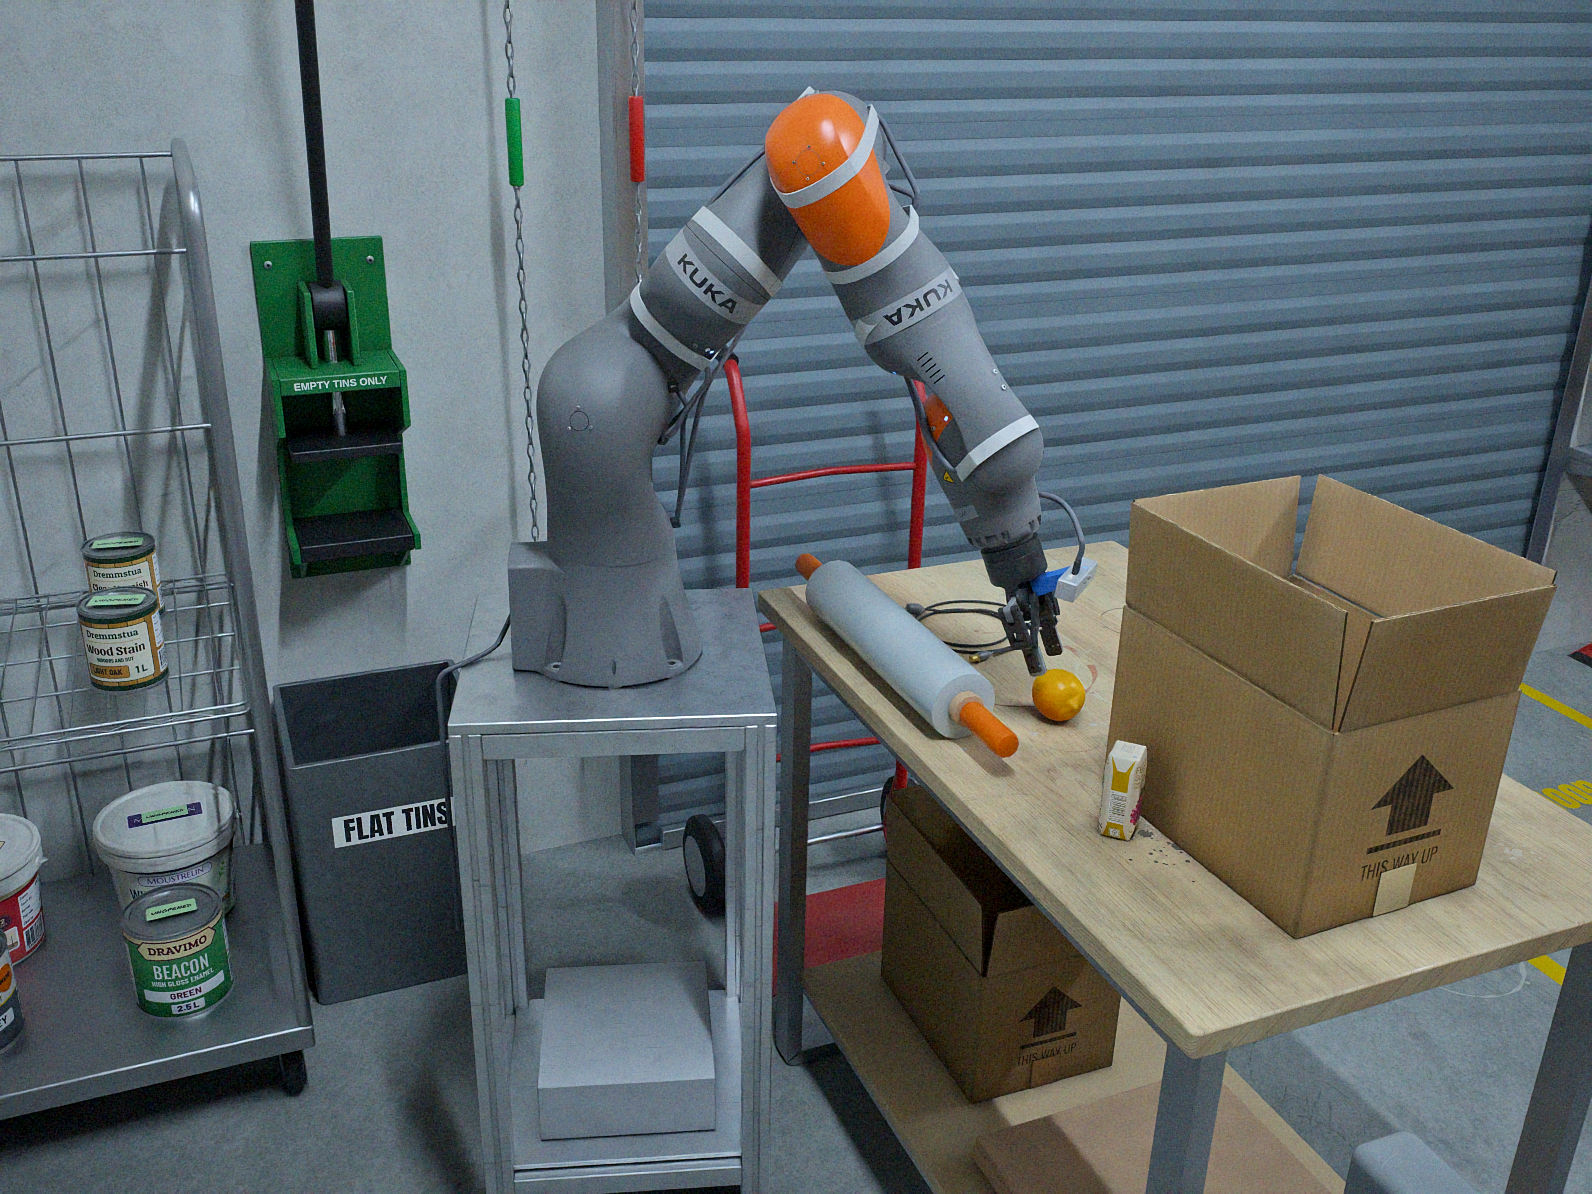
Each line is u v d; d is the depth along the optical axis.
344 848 2.582
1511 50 3.323
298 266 2.533
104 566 2.356
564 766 3.120
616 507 1.853
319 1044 2.593
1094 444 3.269
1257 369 3.362
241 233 2.490
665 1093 2.175
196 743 2.793
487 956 1.968
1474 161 3.392
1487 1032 2.678
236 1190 2.283
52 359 2.411
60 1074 2.276
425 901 2.685
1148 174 3.073
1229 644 1.487
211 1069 2.349
